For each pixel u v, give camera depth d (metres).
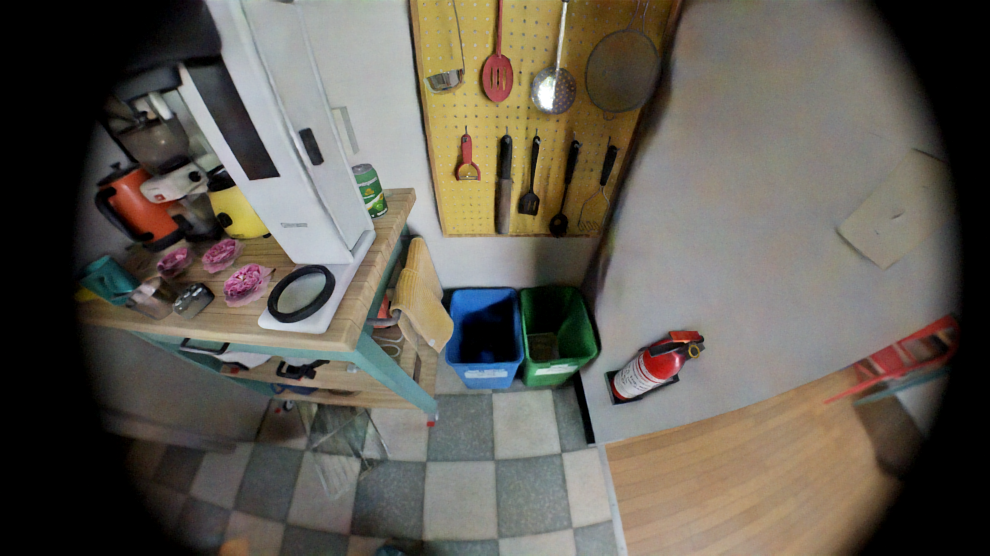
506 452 0.884
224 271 0.351
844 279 0.171
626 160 0.600
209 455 0.626
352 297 0.346
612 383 0.594
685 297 0.446
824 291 0.193
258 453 0.701
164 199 0.296
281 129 0.193
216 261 0.330
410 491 0.737
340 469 0.745
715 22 0.281
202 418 0.521
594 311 0.921
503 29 0.369
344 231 0.333
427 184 0.636
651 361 0.435
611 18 0.356
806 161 0.204
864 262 0.151
